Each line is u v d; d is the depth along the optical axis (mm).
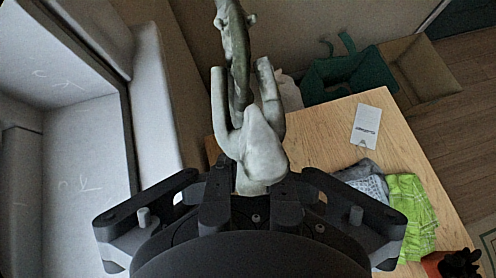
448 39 1482
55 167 178
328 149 495
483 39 1477
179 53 620
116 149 181
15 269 136
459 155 1229
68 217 165
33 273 147
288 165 88
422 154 485
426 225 434
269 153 83
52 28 135
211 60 1028
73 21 146
